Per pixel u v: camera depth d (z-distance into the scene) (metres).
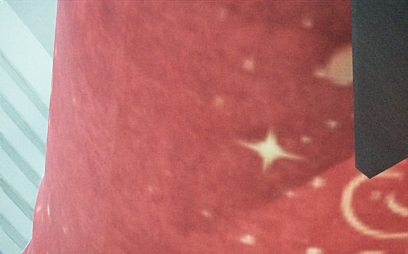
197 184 0.111
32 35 1.415
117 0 0.107
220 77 0.103
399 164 0.105
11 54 1.401
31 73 1.424
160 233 0.118
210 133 0.107
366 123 0.082
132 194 0.118
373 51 0.070
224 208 0.111
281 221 0.110
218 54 0.101
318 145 0.104
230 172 0.108
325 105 0.101
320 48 0.098
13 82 1.409
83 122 0.120
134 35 0.107
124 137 0.115
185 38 0.102
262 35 0.099
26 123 1.435
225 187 0.110
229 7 0.099
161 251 0.119
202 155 0.109
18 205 1.449
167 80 0.106
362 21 0.068
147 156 0.113
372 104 0.078
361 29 0.069
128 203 0.119
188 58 0.103
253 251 0.113
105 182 0.121
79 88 0.119
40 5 1.534
